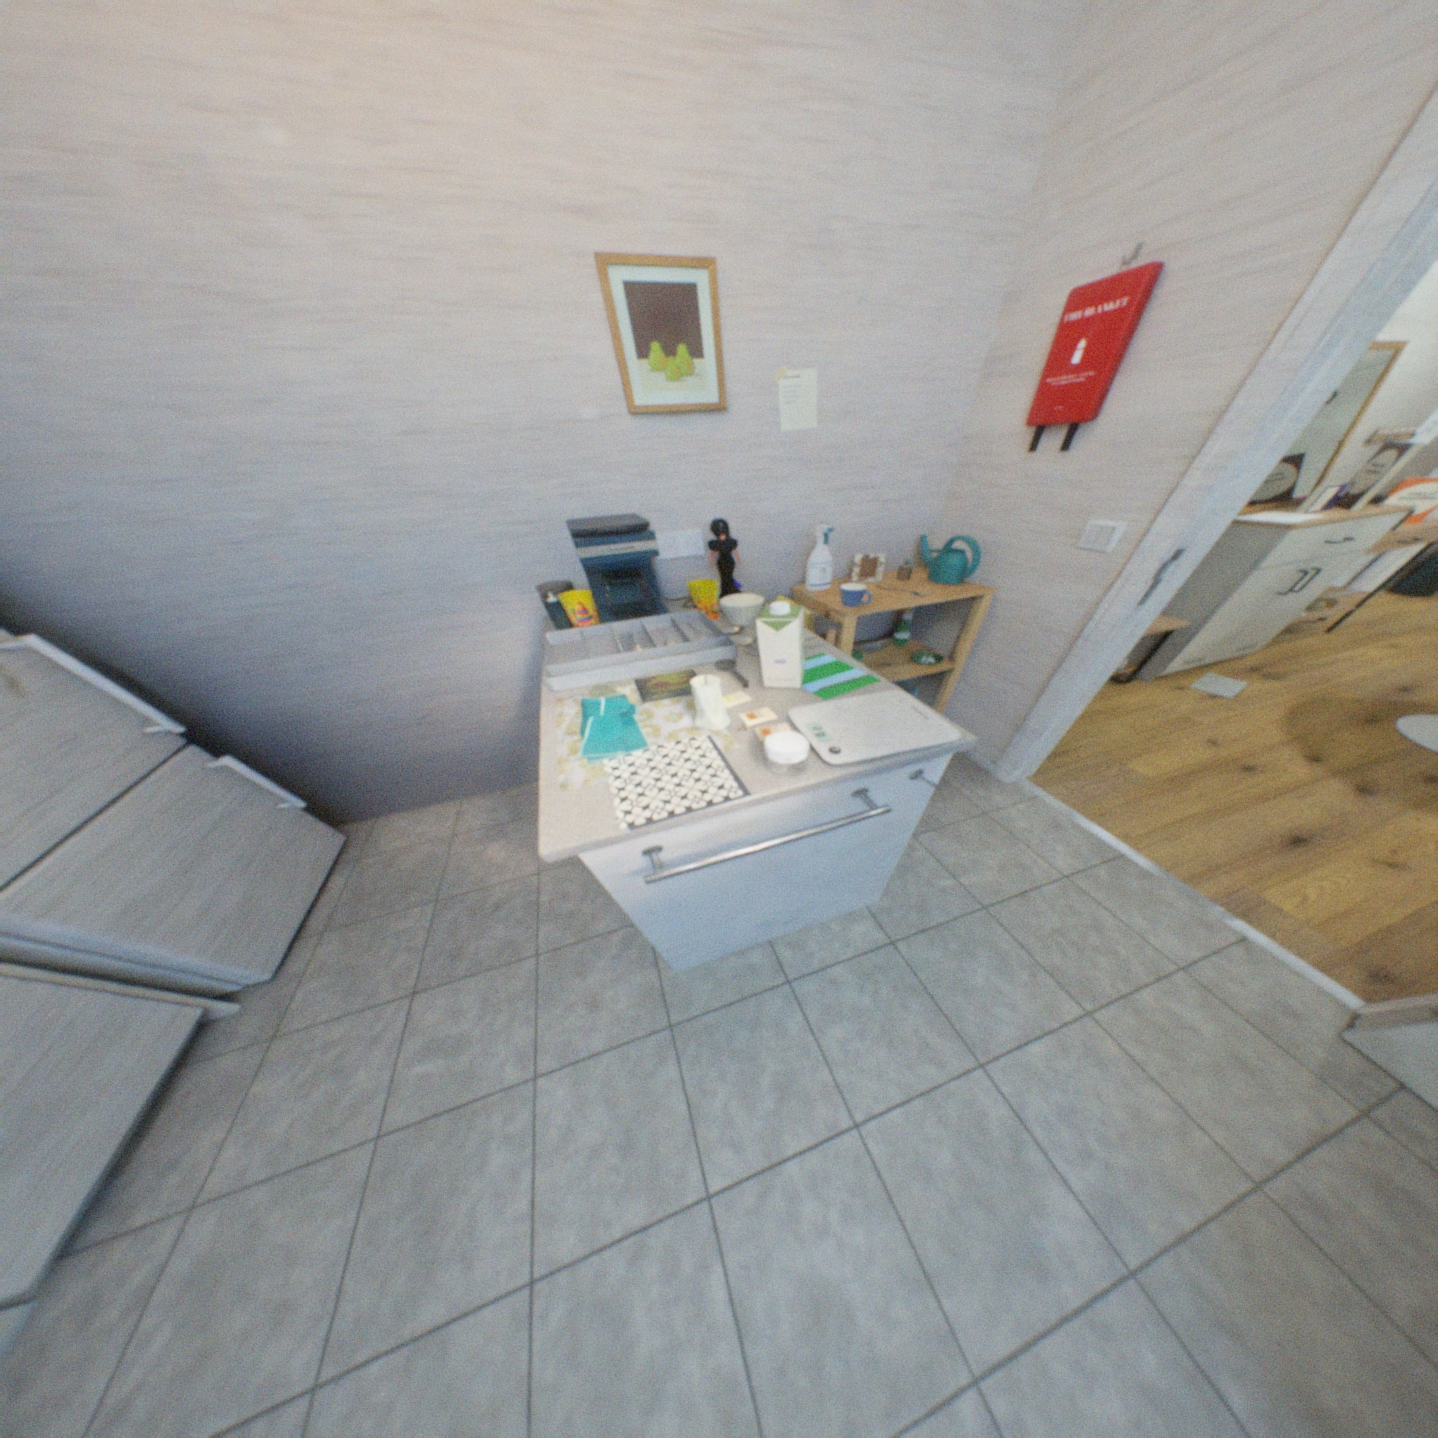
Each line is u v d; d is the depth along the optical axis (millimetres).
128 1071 824
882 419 1170
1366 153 584
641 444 1035
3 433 733
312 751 1336
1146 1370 585
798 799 630
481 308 803
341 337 775
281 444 846
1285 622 2105
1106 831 1369
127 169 607
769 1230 708
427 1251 709
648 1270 680
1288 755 1628
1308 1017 917
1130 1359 593
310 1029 1005
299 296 729
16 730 795
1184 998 960
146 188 621
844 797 673
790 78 729
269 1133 849
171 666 1054
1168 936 1078
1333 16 573
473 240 745
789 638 701
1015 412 1117
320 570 1012
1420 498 1929
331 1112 871
